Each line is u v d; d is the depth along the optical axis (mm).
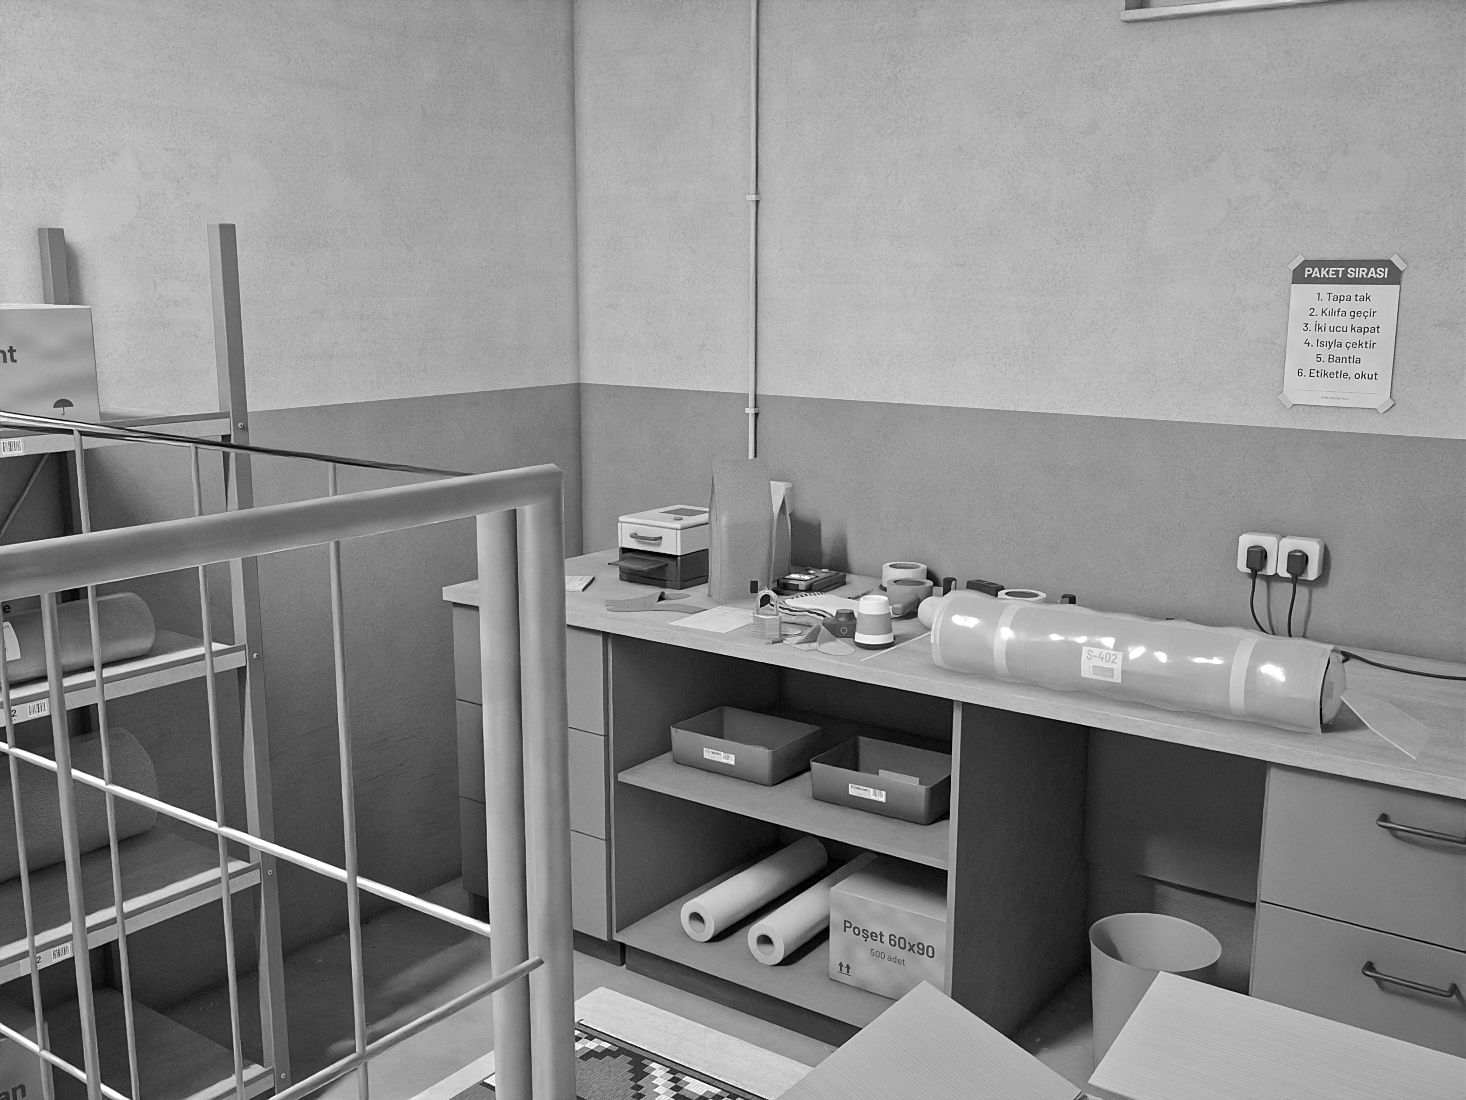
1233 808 3183
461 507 526
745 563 3386
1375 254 2884
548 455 4123
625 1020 1704
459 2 3660
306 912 3611
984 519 3491
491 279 3863
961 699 2740
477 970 3498
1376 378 2915
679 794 3284
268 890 2766
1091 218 3216
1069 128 3213
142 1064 2858
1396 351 2889
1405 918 2344
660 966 3436
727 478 3372
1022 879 3141
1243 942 3274
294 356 3385
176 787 3266
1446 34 2749
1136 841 3332
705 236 3847
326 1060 3098
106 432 748
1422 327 2854
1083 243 3236
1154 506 3235
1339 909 2405
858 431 3662
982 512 3491
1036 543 3420
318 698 3561
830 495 3743
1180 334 3140
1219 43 2996
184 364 3156
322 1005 3329
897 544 3647
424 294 3681
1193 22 3020
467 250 3782
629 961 3495
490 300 3869
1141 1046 1232
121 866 2750
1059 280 3283
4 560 394
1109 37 3128
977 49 3311
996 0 3266
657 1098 1537
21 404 2337
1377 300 2891
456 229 3742
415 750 3844
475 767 3632
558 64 3970
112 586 3081
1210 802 3212
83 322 2401
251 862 2763
